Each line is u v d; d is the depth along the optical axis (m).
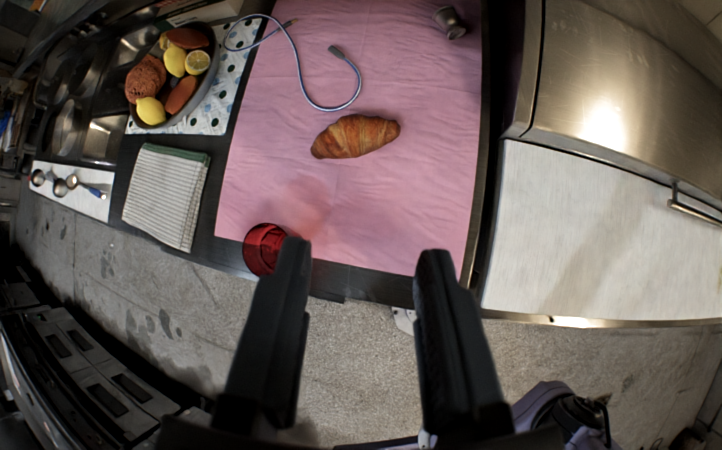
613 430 0.984
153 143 0.577
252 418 0.055
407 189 0.464
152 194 0.552
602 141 0.340
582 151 0.387
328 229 0.484
